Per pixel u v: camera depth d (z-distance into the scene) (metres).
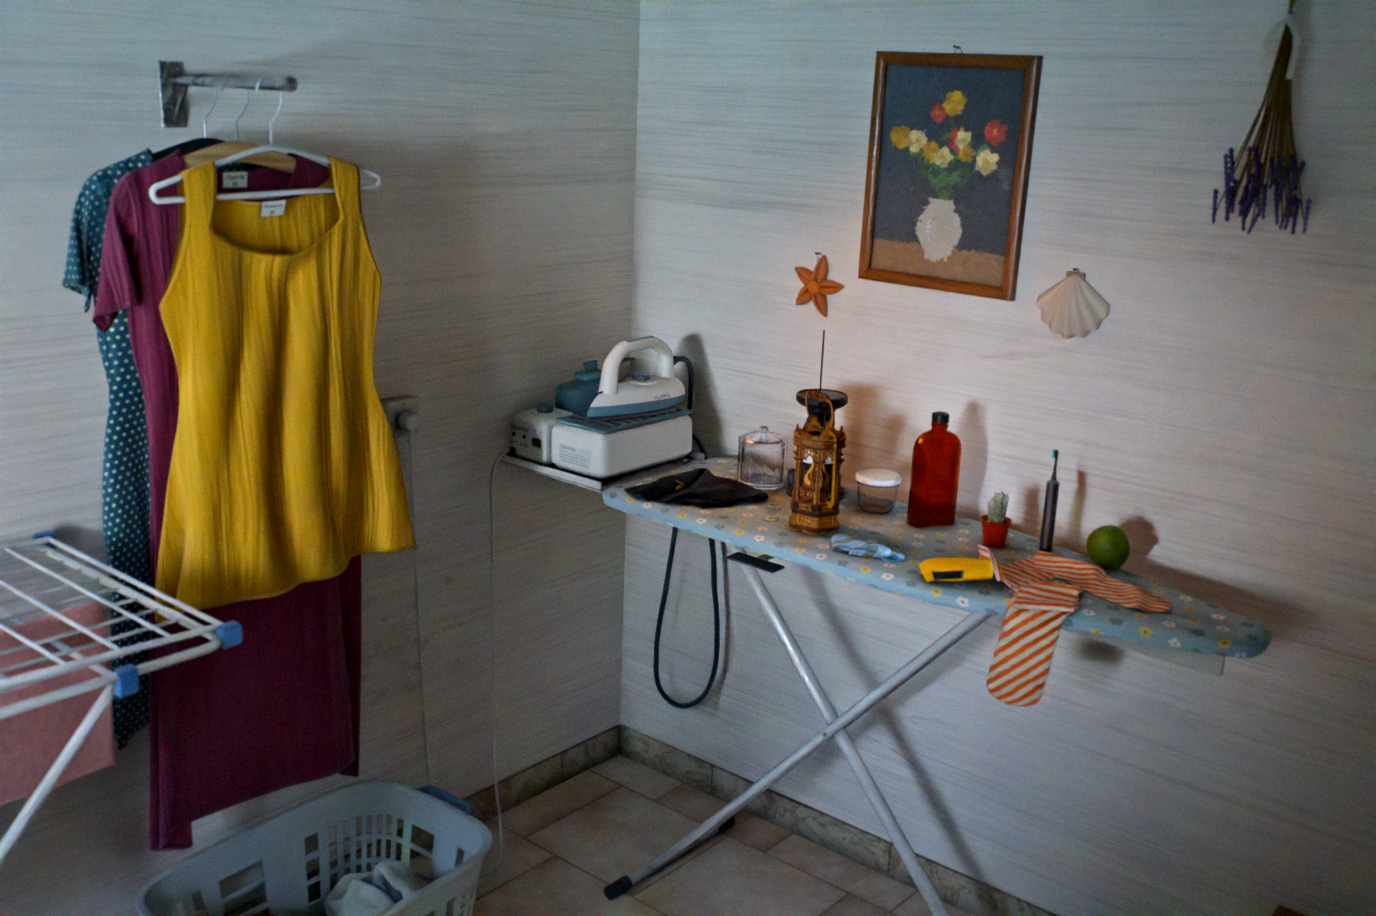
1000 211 2.482
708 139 2.900
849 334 2.756
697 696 3.225
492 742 3.069
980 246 2.521
